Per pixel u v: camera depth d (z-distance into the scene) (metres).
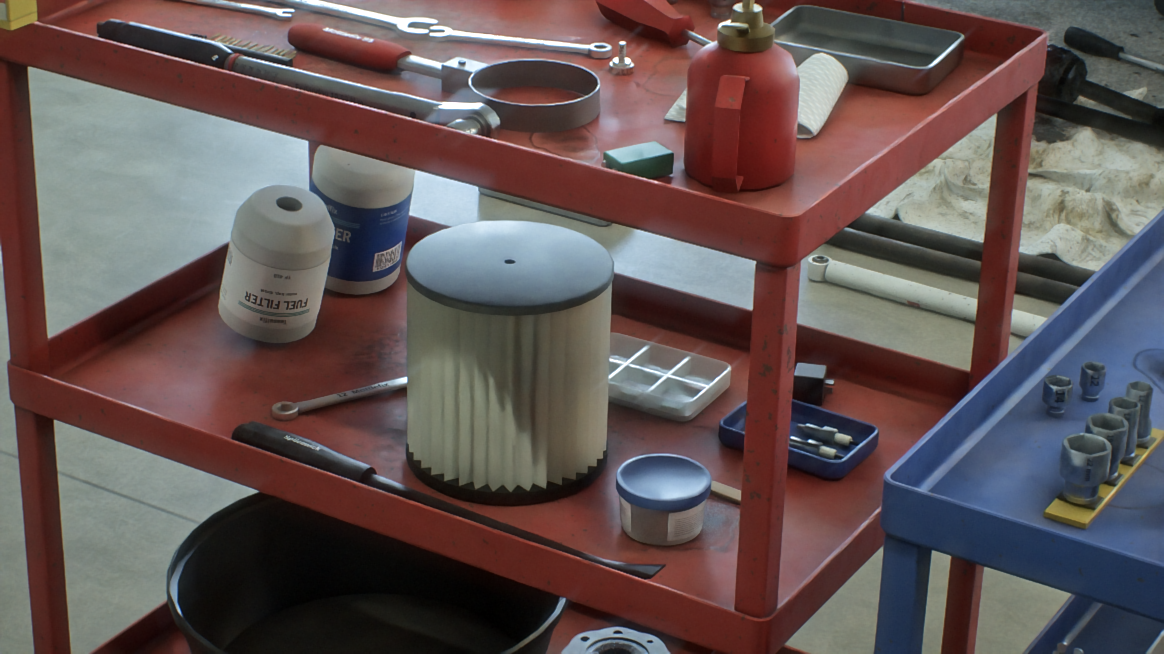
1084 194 3.932
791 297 1.750
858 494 2.090
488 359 2.014
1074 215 3.929
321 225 2.258
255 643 2.474
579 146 1.904
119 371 2.251
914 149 1.865
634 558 1.990
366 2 2.186
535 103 1.981
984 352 2.172
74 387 2.147
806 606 1.909
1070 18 4.827
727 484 2.099
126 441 2.136
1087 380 1.762
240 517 2.480
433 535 1.989
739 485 2.098
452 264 2.046
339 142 1.891
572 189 1.794
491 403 2.024
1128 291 1.937
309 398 2.215
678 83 2.030
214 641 2.445
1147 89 4.493
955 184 4.008
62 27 2.108
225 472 2.086
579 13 2.175
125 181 4.007
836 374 2.284
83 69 2.003
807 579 1.902
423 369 2.045
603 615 2.541
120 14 2.141
